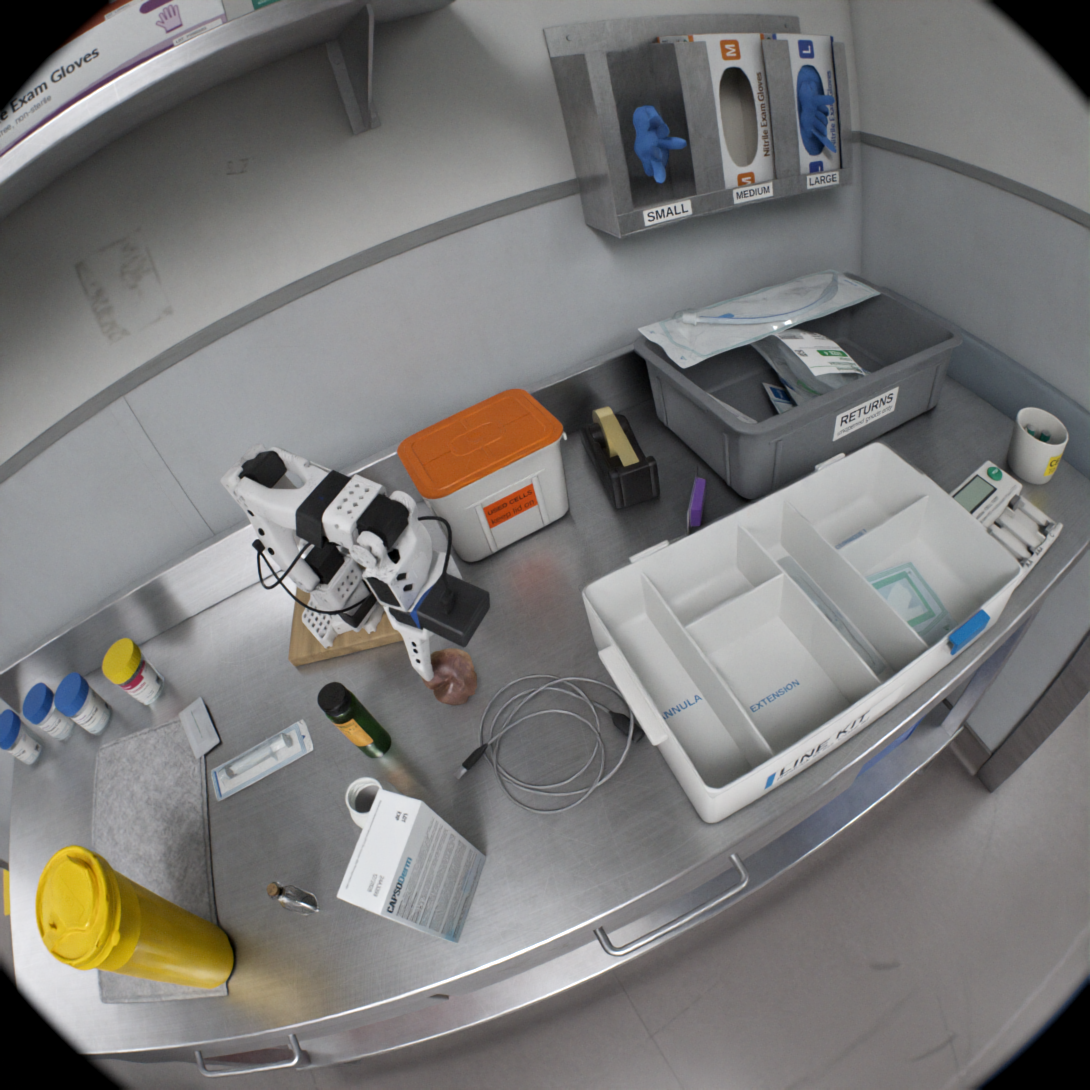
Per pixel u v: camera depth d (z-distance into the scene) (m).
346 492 0.474
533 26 0.529
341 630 0.669
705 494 0.700
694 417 0.732
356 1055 0.832
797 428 0.651
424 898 0.384
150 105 0.337
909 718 0.488
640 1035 0.971
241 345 0.641
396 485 0.799
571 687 0.594
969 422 0.729
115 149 0.424
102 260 0.494
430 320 0.731
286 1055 0.771
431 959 0.428
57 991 0.387
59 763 0.627
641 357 0.836
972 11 0.426
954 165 0.641
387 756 0.576
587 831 0.490
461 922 0.443
